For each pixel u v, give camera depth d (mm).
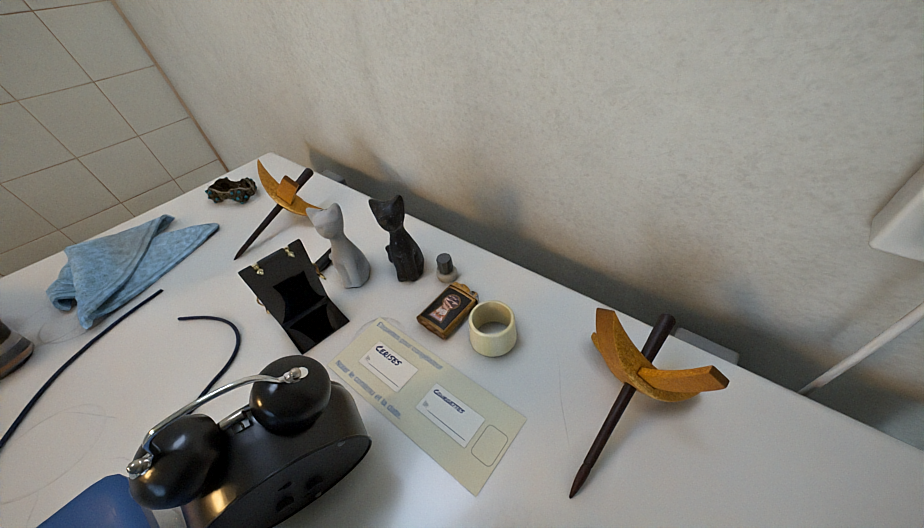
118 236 564
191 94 1112
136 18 1007
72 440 368
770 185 317
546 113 407
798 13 250
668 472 296
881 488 280
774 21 258
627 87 340
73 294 493
